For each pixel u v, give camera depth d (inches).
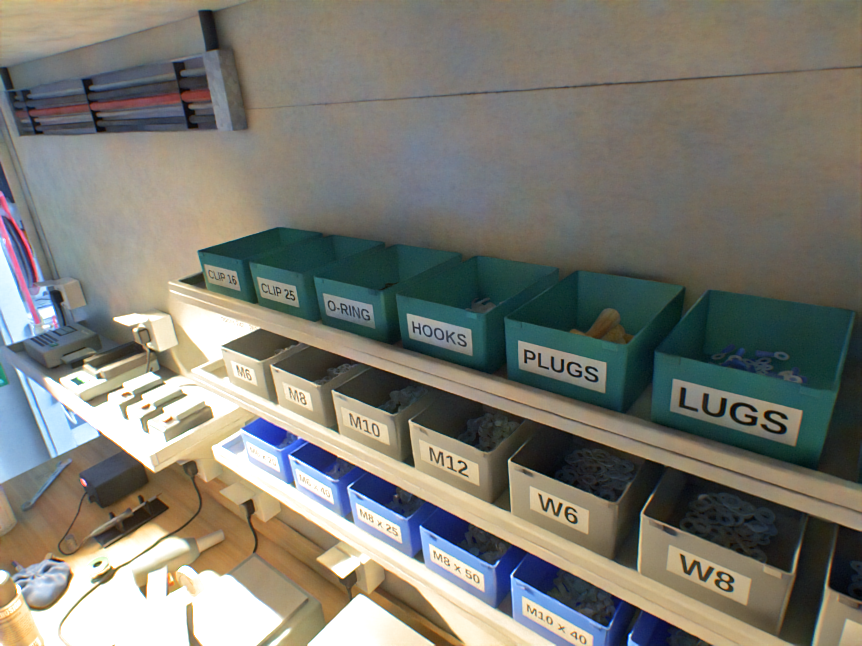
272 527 54.75
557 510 21.29
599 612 24.67
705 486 23.50
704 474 15.98
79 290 68.25
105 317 66.75
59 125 54.01
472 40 24.11
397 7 25.94
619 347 17.22
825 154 17.71
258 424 38.34
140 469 64.65
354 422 28.13
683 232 21.27
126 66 43.48
